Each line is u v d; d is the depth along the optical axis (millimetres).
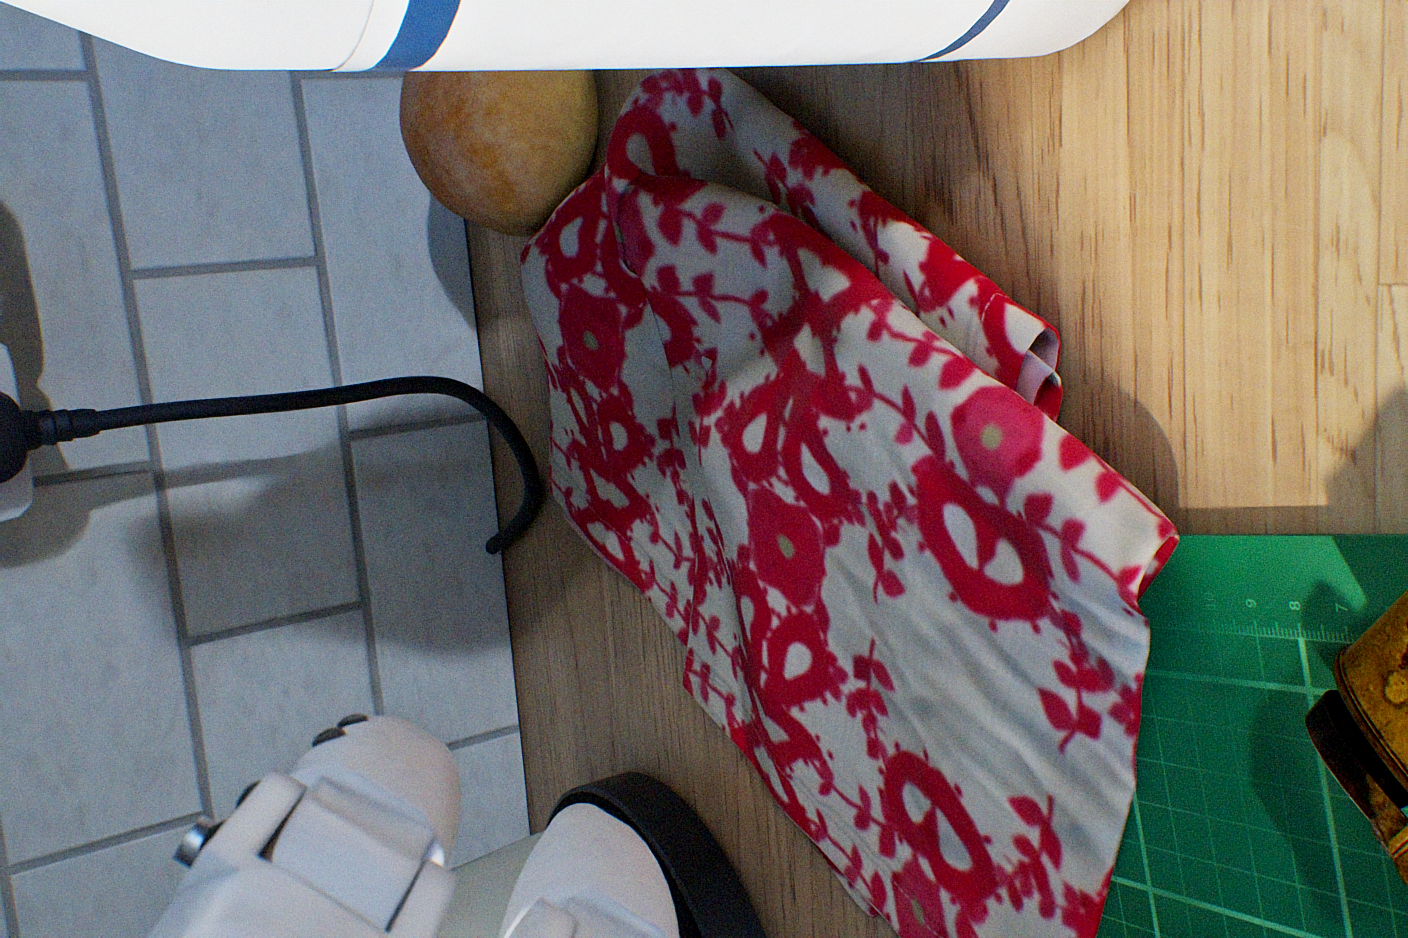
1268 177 265
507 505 635
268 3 200
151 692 578
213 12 199
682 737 517
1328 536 263
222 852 80
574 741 610
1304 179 259
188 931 74
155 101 552
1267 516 277
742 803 485
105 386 555
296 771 99
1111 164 297
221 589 587
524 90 468
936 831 376
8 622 548
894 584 366
